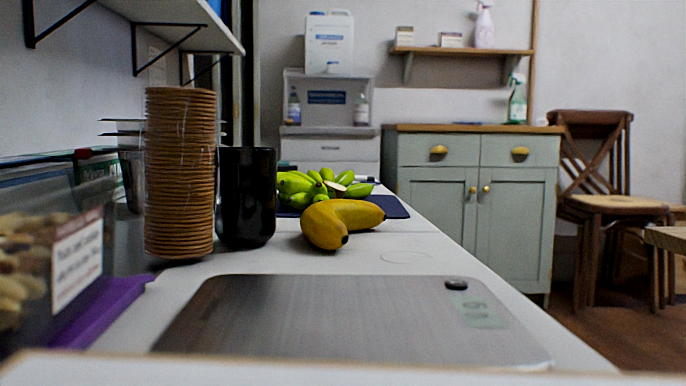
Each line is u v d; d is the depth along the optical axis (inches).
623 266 116.87
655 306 104.22
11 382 7.18
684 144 117.93
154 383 7.31
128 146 30.23
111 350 12.88
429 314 13.65
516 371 8.21
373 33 109.35
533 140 96.45
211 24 58.26
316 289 15.55
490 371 8.18
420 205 96.66
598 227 93.07
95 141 47.81
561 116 107.21
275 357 11.02
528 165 96.99
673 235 23.84
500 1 110.55
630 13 113.06
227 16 96.02
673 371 76.52
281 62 108.65
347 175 37.88
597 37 113.18
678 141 117.73
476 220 97.85
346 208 26.40
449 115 112.87
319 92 108.38
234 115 89.90
